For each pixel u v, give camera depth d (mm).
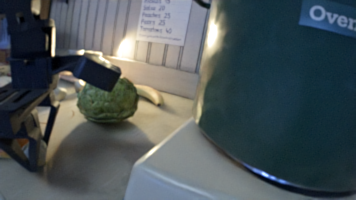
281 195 132
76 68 163
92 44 810
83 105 328
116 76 178
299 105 112
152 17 642
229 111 158
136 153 286
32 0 122
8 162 188
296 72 109
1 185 149
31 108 153
